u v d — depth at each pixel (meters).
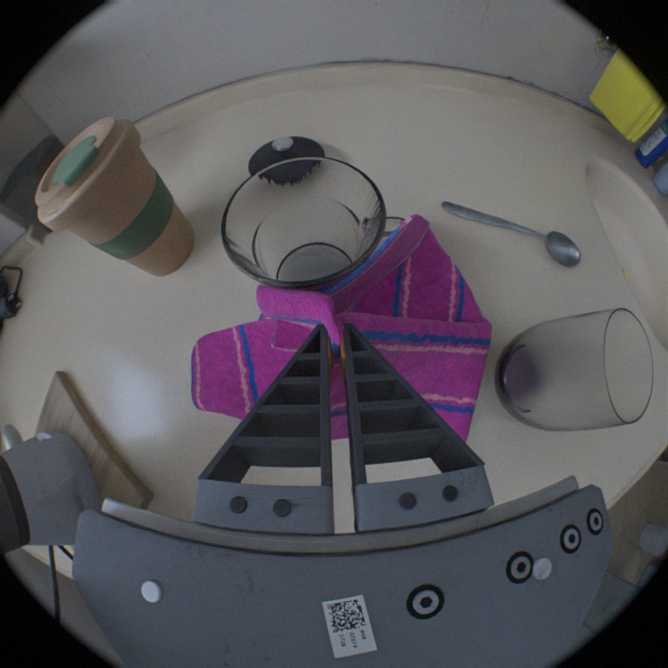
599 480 0.157
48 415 0.171
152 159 0.264
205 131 0.270
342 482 0.175
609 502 0.147
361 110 0.268
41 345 0.206
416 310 0.199
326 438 0.068
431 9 0.160
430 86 0.287
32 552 0.127
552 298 0.204
